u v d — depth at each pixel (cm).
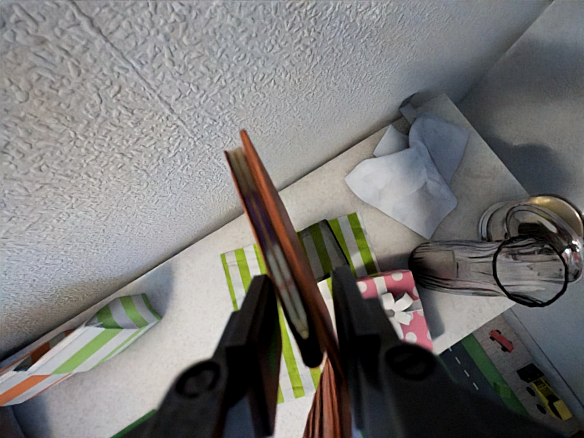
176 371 44.1
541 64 51.3
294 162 44.2
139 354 44.9
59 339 38.6
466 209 45.6
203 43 16.9
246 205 9.4
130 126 19.5
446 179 46.5
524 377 106.9
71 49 13.3
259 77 22.3
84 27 12.9
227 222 53.0
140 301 44.2
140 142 21.4
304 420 41.7
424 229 44.9
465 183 46.4
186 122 22.3
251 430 5.7
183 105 20.5
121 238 34.1
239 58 19.5
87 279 39.6
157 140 22.3
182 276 46.7
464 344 110.7
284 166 43.3
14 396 35.7
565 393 102.0
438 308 43.3
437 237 45.2
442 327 42.7
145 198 29.0
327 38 22.7
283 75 23.8
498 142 69.2
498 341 107.9
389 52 30.2
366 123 46.9
